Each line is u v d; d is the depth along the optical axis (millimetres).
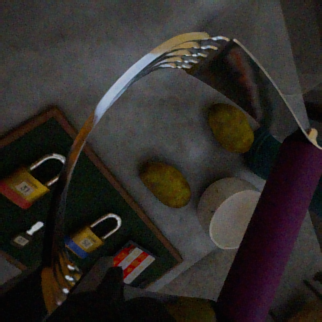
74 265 128
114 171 374
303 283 1810
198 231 481
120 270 105
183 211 449
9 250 347
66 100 316
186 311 131
